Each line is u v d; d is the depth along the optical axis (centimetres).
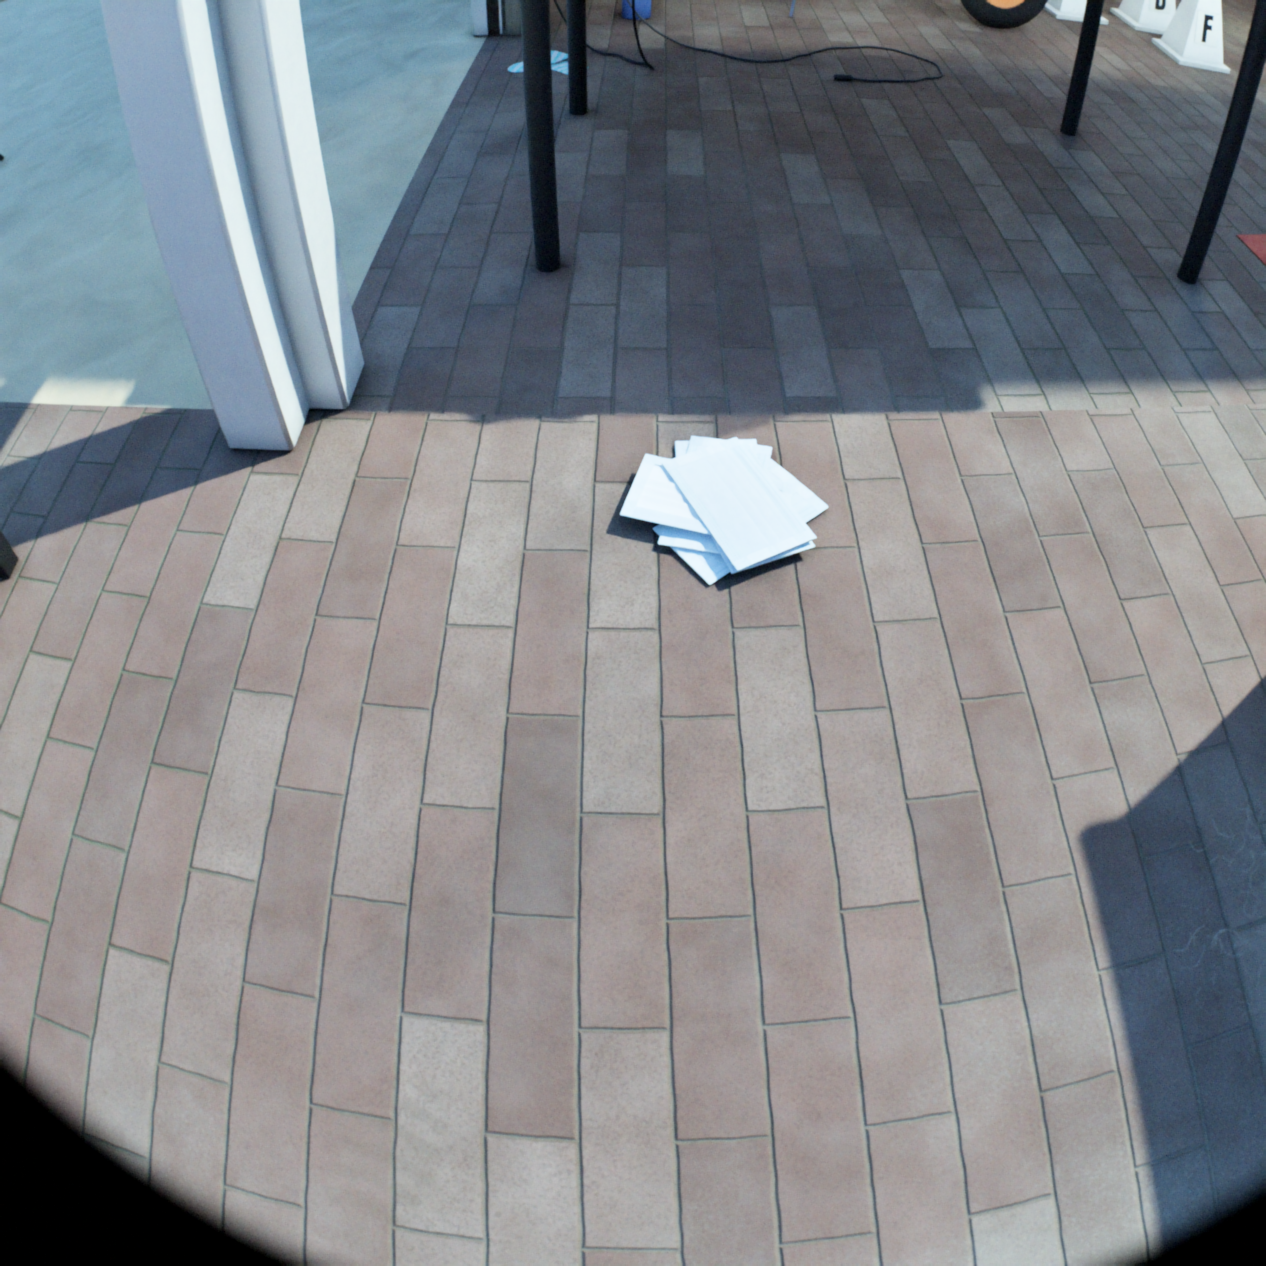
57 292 130.4
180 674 77.8
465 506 100.2
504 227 148.9
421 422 110.7
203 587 87.0
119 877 58.4
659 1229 41.1
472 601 89.7
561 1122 48.5
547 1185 43.6
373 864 65.3
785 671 85.0
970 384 121.2
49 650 76.5
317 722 76.2
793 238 149.3
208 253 86.3
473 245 144.1
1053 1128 46.7
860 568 95.7
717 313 131.7
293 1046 49.9
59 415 106.3
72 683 73.9
